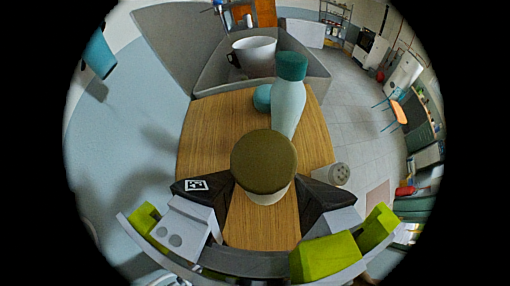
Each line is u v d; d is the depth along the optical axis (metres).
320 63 0.353
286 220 0.189
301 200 0.065
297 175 0.086
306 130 0.264
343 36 1.563
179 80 0.291
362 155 0.901
